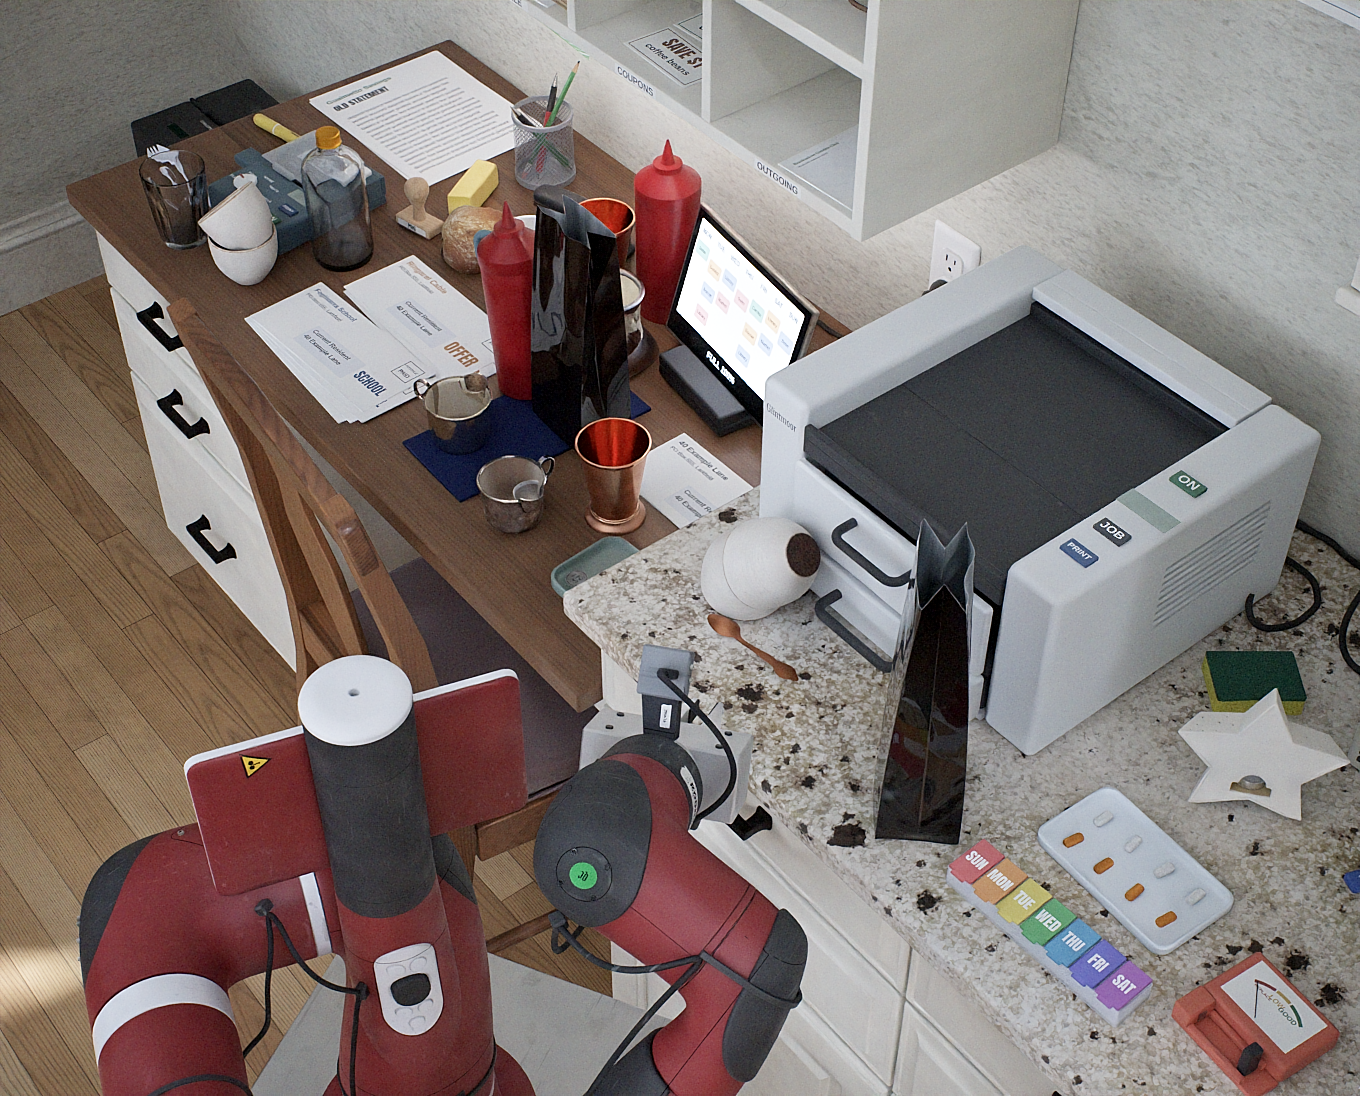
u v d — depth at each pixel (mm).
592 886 1274
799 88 2051
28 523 3283
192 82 3693
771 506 1891
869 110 1785
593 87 2673
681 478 2235
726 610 1847
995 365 1865
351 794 1444
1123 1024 1546
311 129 2753
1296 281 1834
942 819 1645
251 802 1484
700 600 1876
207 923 1576
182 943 1553
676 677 1421
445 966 1627
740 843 1910
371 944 1572
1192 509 1676
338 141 2416
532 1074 1891
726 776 1454
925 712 1580
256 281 2485
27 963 2666
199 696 3010
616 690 1972
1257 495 1727
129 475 3369
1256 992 1540
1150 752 1744
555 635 2062
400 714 1416
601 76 2645
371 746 1409
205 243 2559
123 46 3560
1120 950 1595
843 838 1675
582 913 1288
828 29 1809
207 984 1534
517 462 2177
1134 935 1601
